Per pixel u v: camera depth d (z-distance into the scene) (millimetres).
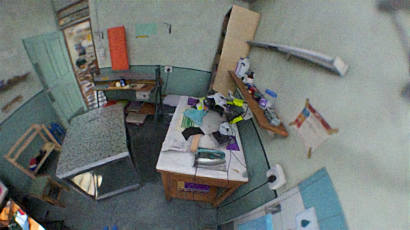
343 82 193
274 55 598
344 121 215
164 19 1115
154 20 1118
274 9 453
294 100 473
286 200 462
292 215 399
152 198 1480
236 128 1263
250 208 780
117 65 1563
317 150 337
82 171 802
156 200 1473
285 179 504
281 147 576
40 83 1009
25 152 998
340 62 164
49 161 1410
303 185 381
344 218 173
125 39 1230
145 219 1301
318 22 197
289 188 469
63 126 1867
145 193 1504
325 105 291
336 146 250
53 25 680
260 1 594
